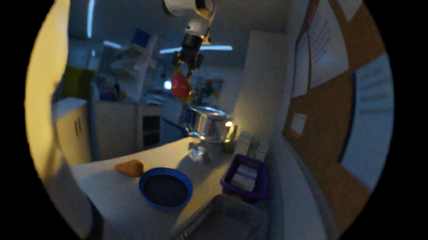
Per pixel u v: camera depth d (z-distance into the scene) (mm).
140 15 1112
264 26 1034
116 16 972
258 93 942
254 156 530
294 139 305
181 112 3268
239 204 203
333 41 98
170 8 255
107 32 1464
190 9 247
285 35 792
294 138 308
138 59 1505
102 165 216
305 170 150
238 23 1159
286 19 716
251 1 705
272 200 221
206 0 231
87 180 117
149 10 1020
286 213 126
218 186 343
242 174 401
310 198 89
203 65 3639
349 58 59
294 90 445
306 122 245
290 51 642
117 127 1096
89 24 786
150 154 427
